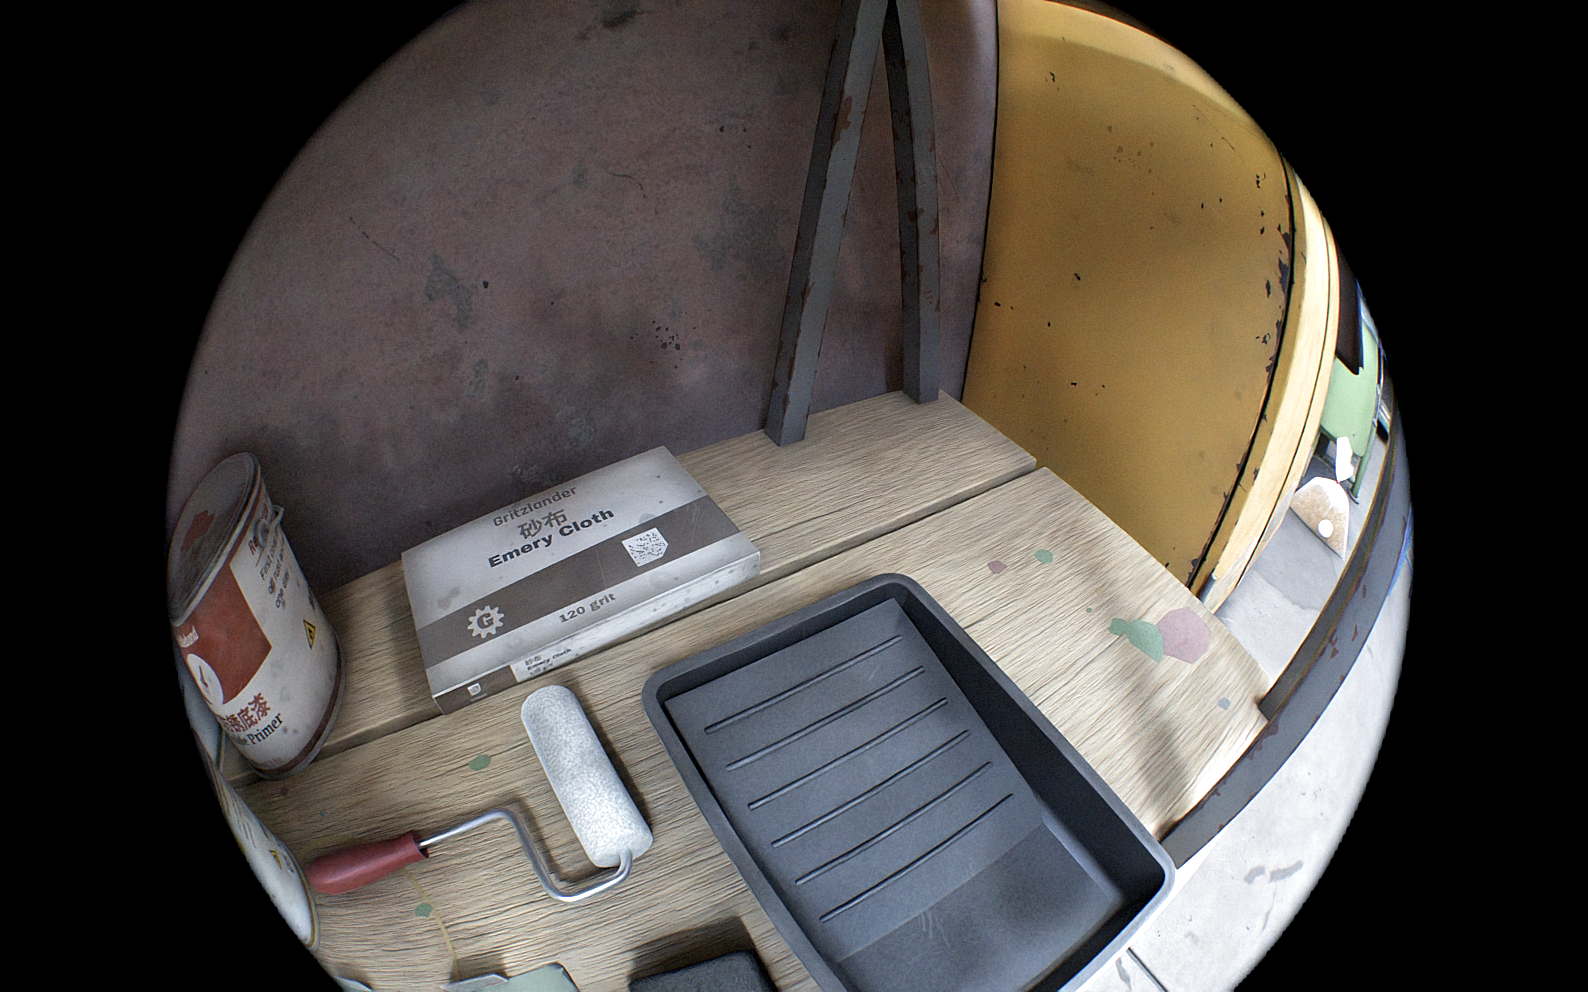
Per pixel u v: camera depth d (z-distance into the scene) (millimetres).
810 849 285
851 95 370
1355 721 600
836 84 367
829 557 473
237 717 226
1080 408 589
